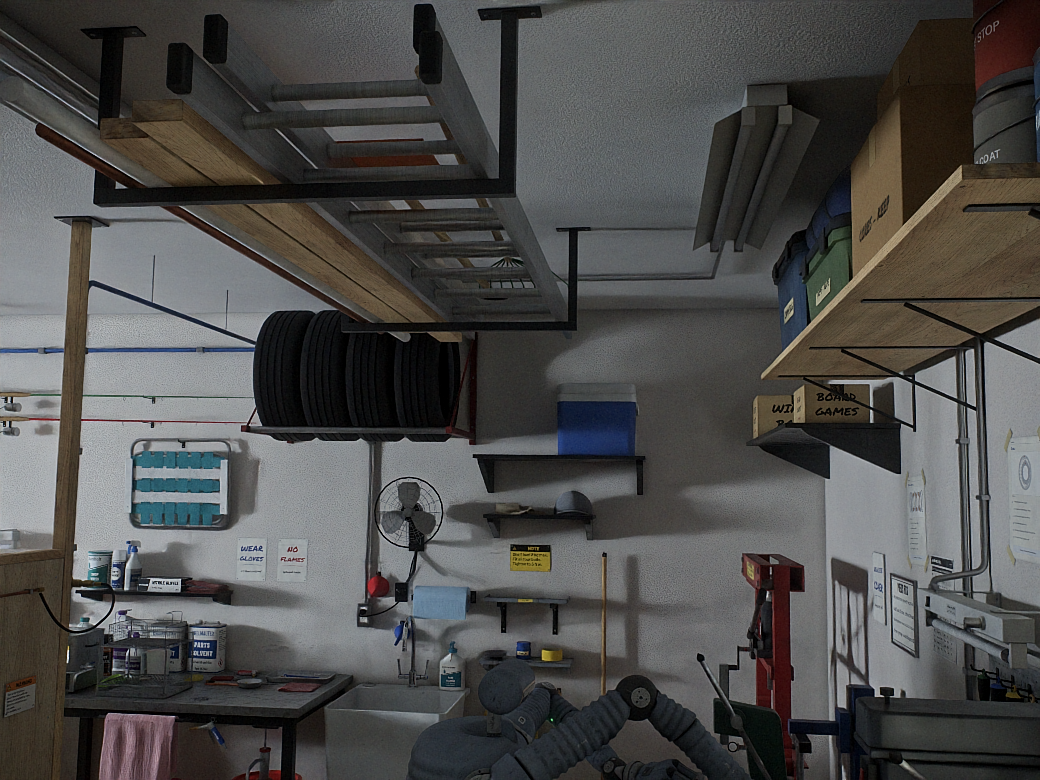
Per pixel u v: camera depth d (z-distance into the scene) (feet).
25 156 9.176
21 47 6.368
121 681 14.736
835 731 10.870
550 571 16.229
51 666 10.714
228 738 16.640
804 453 15.445
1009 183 3.985
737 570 15.850
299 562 16.778
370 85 5.628
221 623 16.714
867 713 4.979
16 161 9.322
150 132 5.415
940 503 9.516
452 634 16.332
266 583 16.824
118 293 12.149
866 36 6.531
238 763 16.576
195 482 16.969
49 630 10.677
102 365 17.607
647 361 16.369
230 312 17.324
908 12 6.197
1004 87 5.149
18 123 8.333
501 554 16.360
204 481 16.949
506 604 16.257
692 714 7.989
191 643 16.419
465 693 15.836
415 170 6.369
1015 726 4.841
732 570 15.860
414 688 16.046
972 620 6.637
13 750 10.075
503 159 6.129
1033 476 7.194
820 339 8.098
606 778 9.820
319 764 16.400
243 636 16.783
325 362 14.710
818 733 10.890
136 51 6.913
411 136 8.511
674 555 16.000
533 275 8.902
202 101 5.008
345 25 6.479
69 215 11.181
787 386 16.037
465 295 10.314
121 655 16.472
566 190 9.985
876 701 5.167
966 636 7.203
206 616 16.901
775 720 9.541
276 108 5.779
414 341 14.644
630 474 16.220
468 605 16.069
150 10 6.311
